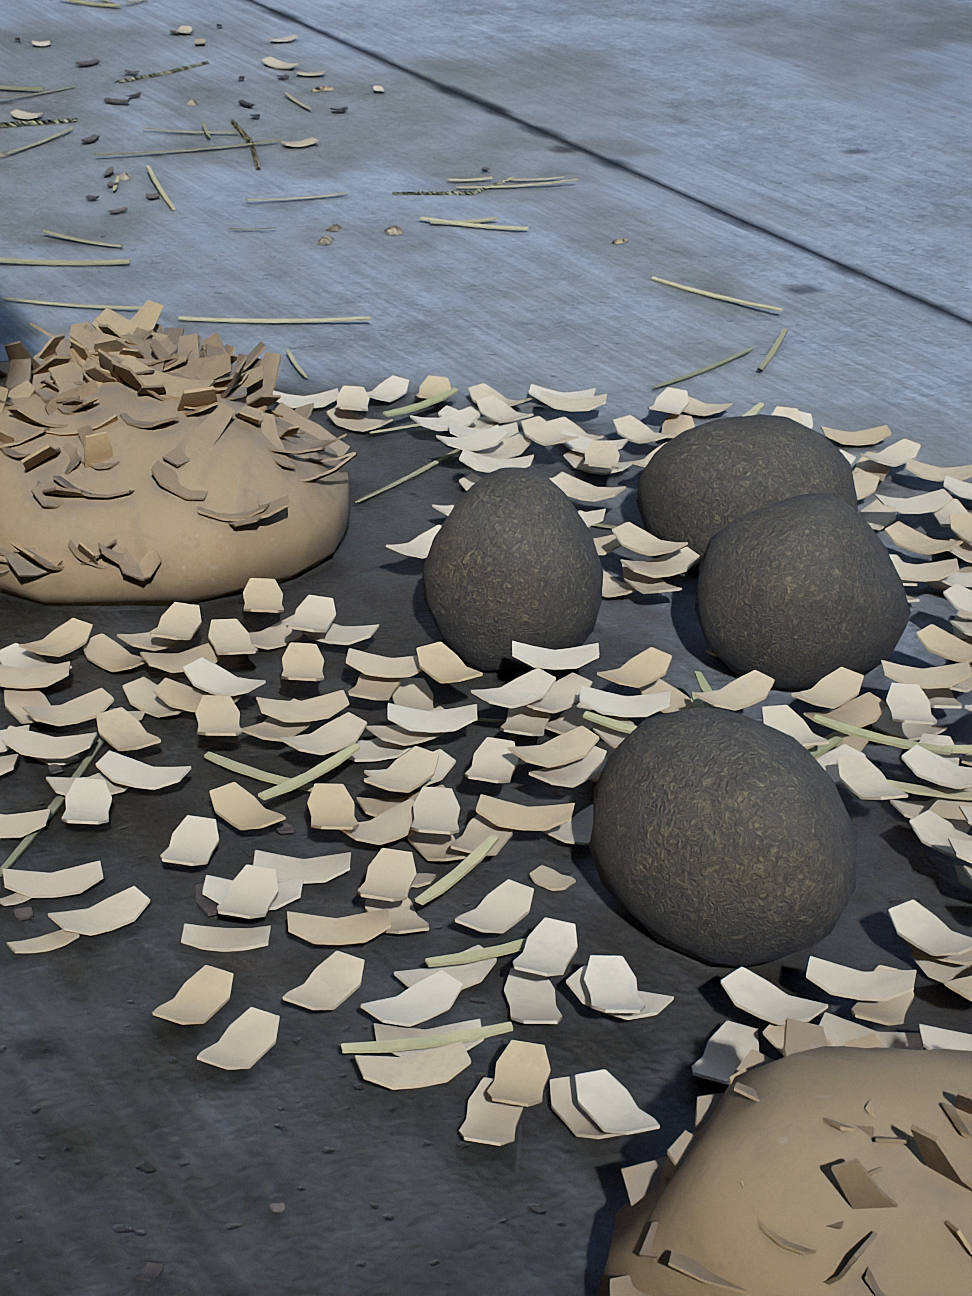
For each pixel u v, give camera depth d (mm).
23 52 1423
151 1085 559
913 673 701
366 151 1252
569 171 1227
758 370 980
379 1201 525
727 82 1393
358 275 1076
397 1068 551
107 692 727
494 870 643
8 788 676
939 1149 440
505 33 1490
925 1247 442
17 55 1417
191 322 1018
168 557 764
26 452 786
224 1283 501
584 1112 548
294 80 1379
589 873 643
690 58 1442
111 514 769
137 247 1105
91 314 1024
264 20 1508
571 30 1500
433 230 1136
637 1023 584
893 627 732
